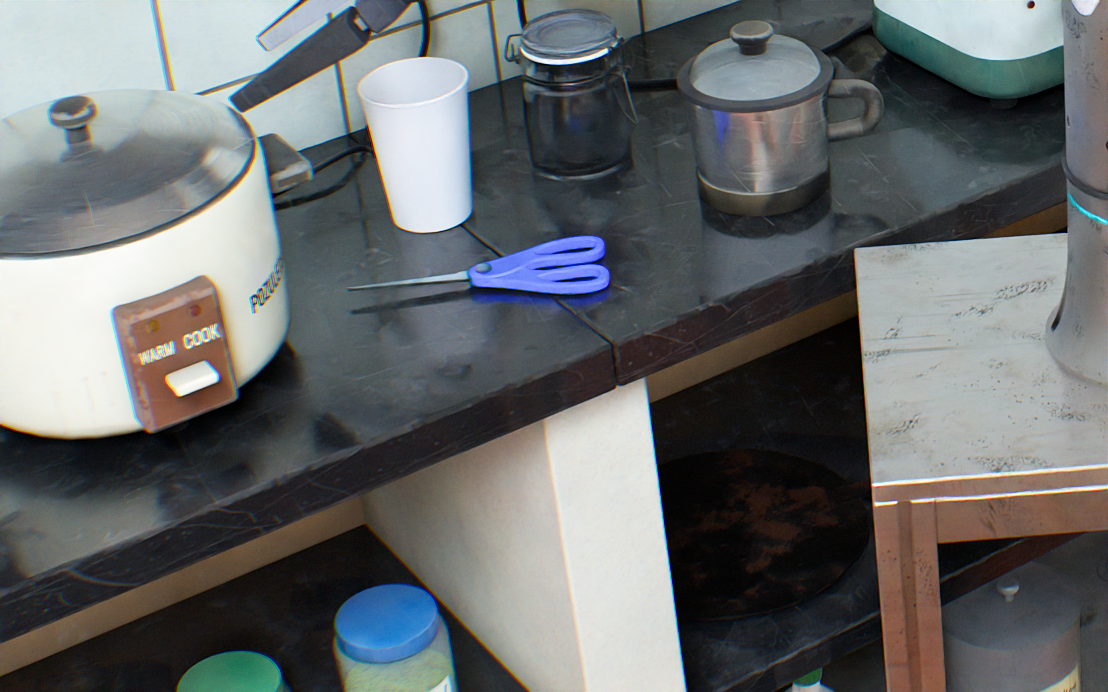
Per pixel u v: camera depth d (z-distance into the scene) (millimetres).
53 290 1592
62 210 1605
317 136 2089
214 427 1704
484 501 1981
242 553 2188
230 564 2183
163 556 1605
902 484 1621
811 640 2105
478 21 2157
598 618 1919
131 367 1616
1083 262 1709
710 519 2258
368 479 1696
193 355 1640
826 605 2148
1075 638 2442
